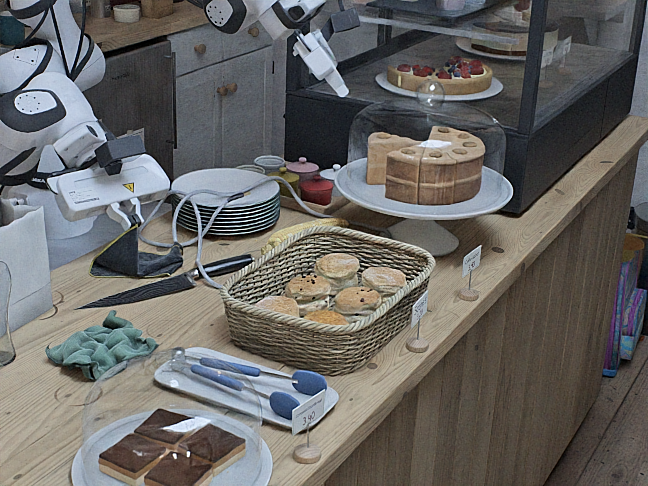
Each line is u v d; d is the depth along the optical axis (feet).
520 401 7.245
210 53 12.530
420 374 4.968
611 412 10.074
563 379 8.340
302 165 6.941
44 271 5.161
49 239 7.016
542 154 6.735
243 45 13.122
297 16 5.707
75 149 5.631
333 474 4.559
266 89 13.851
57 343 4.961
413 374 4.881
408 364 4.908
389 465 5.174
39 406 4.459
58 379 4.665
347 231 5.654
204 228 6.096
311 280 5.271
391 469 5.214
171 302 5.398
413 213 5.643
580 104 7.313
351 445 4.402
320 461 4.177
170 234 6.204
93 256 5.878
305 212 6.589
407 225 6.146
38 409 4.437
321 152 7.164
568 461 9.301
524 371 7.149
